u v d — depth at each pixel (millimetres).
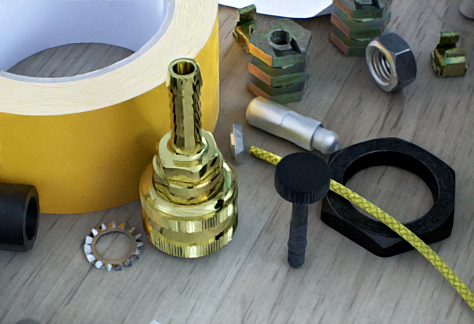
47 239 359
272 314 338
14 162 348
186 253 349
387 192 374
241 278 348
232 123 398
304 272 350
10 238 342
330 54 425
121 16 414
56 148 341
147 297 343
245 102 405
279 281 347
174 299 342
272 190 375
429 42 431
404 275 349
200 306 340
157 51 350
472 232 362
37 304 340
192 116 318
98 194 361
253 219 366
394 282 347
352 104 405
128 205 370
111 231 360
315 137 381
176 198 335
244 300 342
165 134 337
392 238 350
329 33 434
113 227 361
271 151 388
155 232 349
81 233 361
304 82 406
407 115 401
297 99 405
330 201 361
